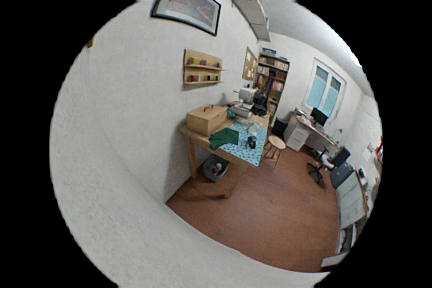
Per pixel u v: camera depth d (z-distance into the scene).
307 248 0.382
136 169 0.479
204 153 1.333
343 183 0.741
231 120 0.847
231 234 0.735
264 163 1.502
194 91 0.653
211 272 0.062
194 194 1.041
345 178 0.715
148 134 0.485
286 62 1.259
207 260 0.110
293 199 1.011
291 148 1.932
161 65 0.327
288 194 1.079
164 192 0.845
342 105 0.789
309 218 0.730
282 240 0.609
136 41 0.123
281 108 2.175
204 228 0.768
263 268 0.133
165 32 0.187
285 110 2.135
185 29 0.241
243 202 1.014
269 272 0.088
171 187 0.931
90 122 0.082
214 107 0.712
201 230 0.748
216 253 0.207
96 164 0.067
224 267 0.099
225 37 0.501
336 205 0.682
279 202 0.999
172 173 0.862
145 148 0.501
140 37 0.120
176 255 0.073
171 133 0.658
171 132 0.654
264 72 1.682
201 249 0.177
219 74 0.768
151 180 0.635
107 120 0.227
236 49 0.744
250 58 1.160
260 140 0.664
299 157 1.719
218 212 0.913
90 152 0.059
